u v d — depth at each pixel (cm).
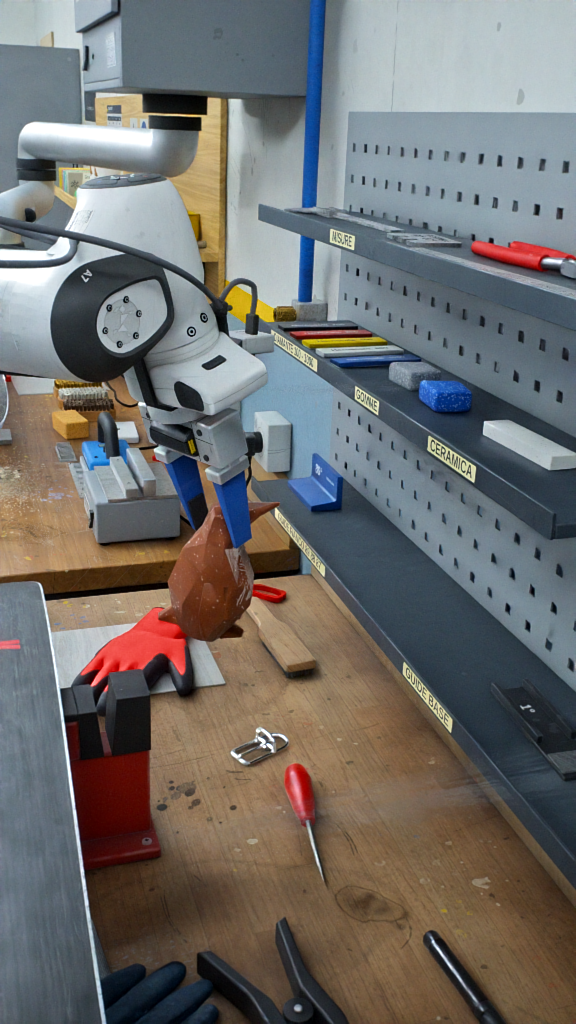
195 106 165.7
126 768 94.1
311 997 77.9
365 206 126.2
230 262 196.6
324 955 85.5
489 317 98.7
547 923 89.9
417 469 117.5
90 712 90.2
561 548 89.7
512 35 93.8
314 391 155.0
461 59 103.3
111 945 85.6
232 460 86.2
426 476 115.3
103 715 117.1
